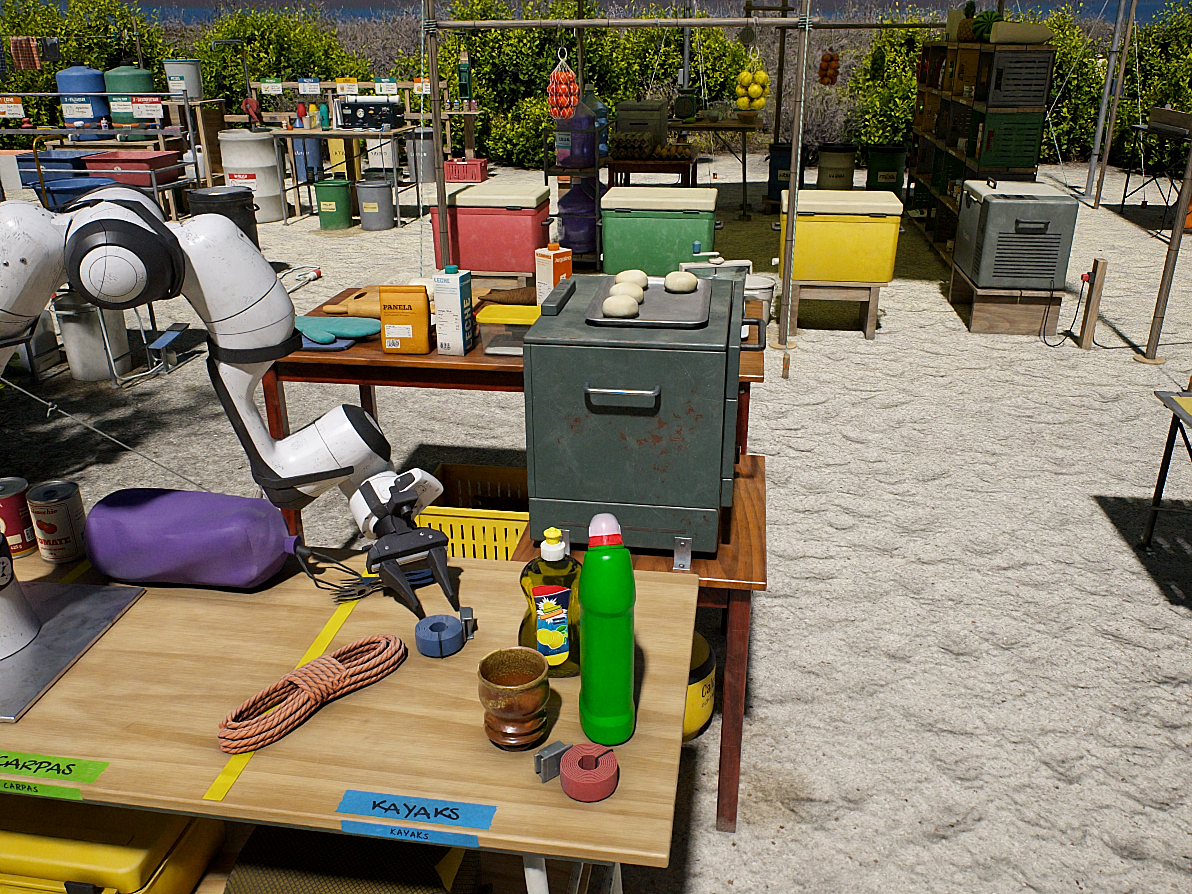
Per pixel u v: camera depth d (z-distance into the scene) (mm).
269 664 1277
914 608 2711
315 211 8884
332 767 1096
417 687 1230
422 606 1404
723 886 1832
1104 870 1859
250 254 1207
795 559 2968
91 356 4502
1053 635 2585
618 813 1029
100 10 14207
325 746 1129
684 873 1862
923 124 7601
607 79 13388
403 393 4363
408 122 10701
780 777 2100
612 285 1947
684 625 1355
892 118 10944
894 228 4838
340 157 10528
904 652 2519
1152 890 1814
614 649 1072
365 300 2871
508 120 12884
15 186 4115
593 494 1730
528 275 5220
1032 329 5111
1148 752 2162
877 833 1951
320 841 1430
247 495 3406
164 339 4664
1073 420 4007
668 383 1629
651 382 1633
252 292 1207
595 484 1722
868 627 2626
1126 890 1815
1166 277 4549
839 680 2413
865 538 3087
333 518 3240
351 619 1374
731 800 1920
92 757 1113
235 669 1267
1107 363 4689
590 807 1037
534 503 1755
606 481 1716
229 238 1184
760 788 2070
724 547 1806
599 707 1104
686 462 1679
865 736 2220
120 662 1283
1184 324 5302
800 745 2194
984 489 3411
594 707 1107
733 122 8183
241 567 1398
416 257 7018
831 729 2243
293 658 1289
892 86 11133
